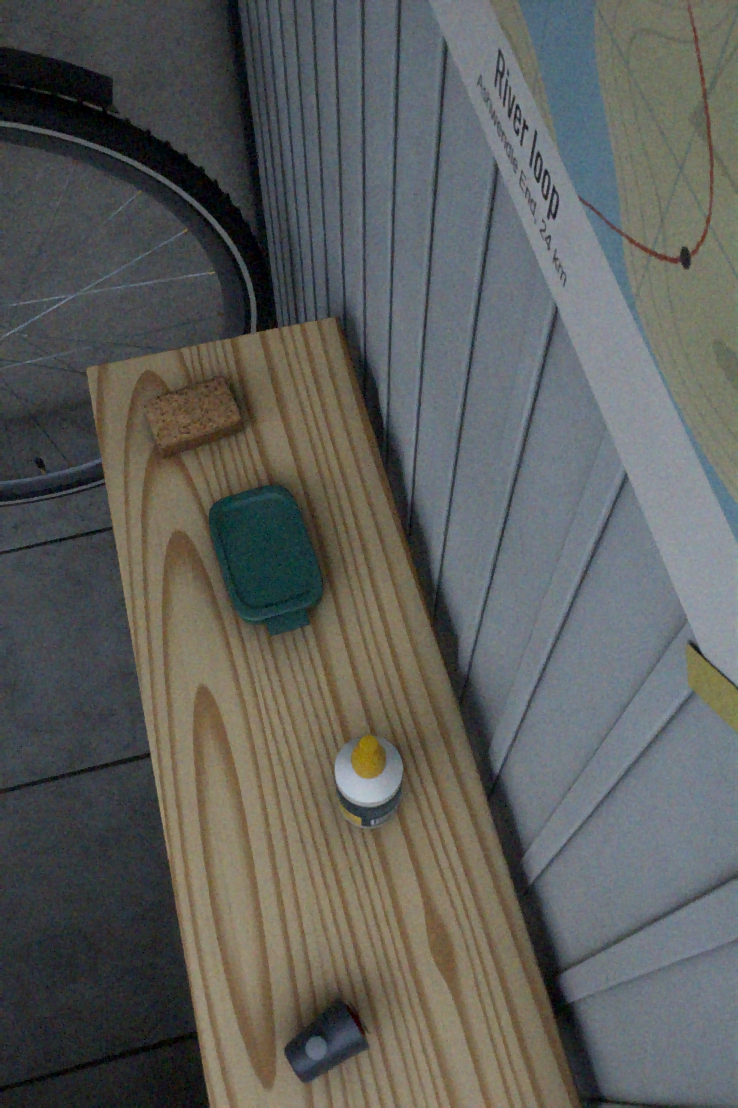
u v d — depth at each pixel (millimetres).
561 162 345
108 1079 1402
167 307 1727
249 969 662
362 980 659
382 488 820
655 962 452
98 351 1779
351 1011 622
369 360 880
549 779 585
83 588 1728
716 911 367
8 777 1586
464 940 670
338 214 845
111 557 1754
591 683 465
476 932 672
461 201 495
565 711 519
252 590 754
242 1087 632
